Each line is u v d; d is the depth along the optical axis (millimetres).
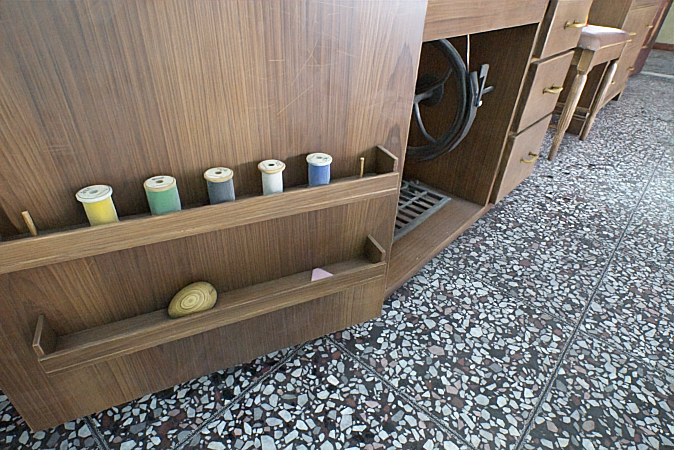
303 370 732
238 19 374
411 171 1242
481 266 1014
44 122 352
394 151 542
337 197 474
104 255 442
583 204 1315
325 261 598
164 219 394
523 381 732
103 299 471
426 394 701
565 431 655
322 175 467
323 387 704
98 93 358
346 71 449
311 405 675
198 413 654
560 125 1527
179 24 356
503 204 1293
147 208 434
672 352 804
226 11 367
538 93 989
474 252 1064
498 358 774
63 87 344
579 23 964
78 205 402
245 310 508
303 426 643
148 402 667
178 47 365
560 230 1174
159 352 553
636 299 934
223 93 404
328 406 674
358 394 696
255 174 469
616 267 1034
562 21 901
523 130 1049
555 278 986
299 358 754
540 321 861
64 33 325
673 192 1419
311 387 703
